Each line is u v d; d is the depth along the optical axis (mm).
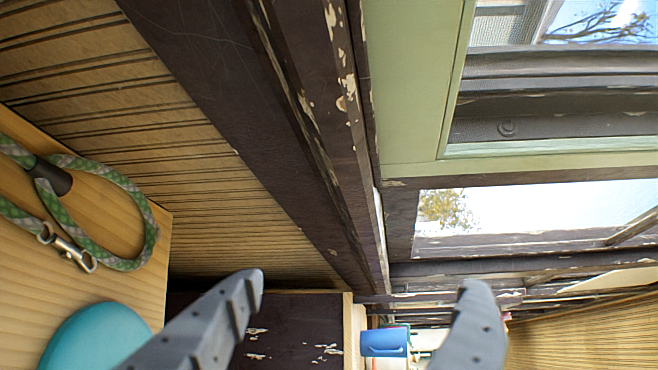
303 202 650
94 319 366
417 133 431
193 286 1762
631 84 356
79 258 368
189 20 279
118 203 449
